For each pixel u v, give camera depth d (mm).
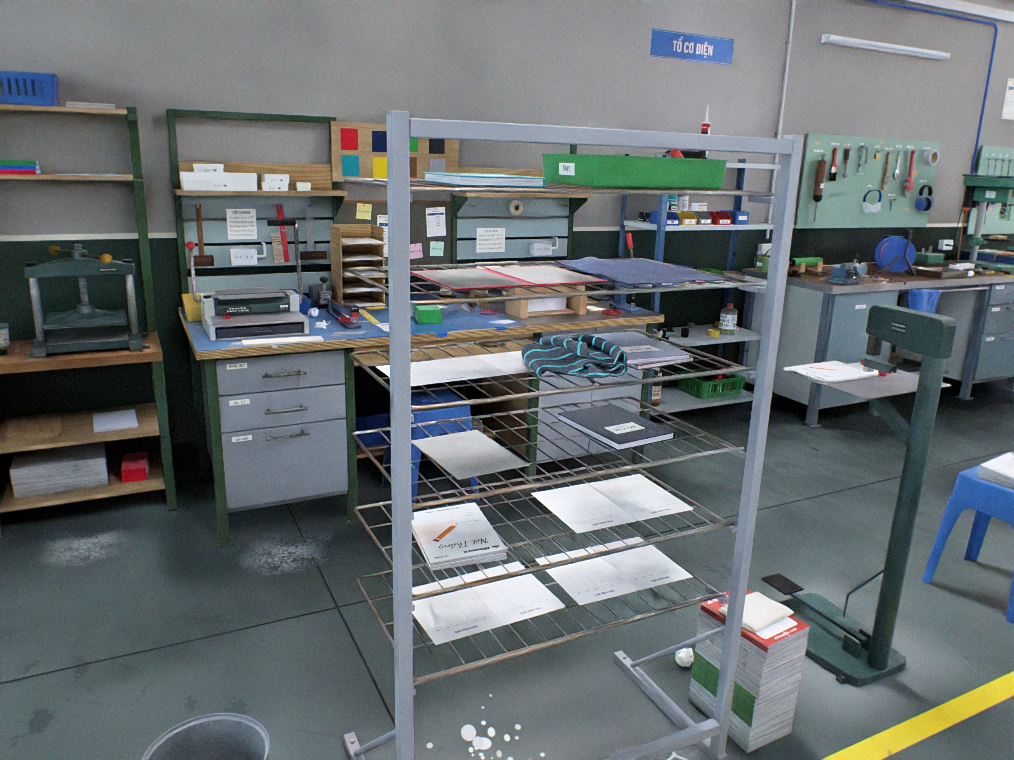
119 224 3388
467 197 3876
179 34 3304
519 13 3967
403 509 1398
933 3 5228
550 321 3505
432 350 3277
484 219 4128
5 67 3057
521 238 4307
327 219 3795
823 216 5269
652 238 4712
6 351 3052
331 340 3021
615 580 1961
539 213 4268
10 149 3135
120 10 3184
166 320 3578
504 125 1296
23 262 3259
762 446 1787
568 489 2021
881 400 2296
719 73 4625
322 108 3650
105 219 3358
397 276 1279
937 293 4807
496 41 3951
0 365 2909
